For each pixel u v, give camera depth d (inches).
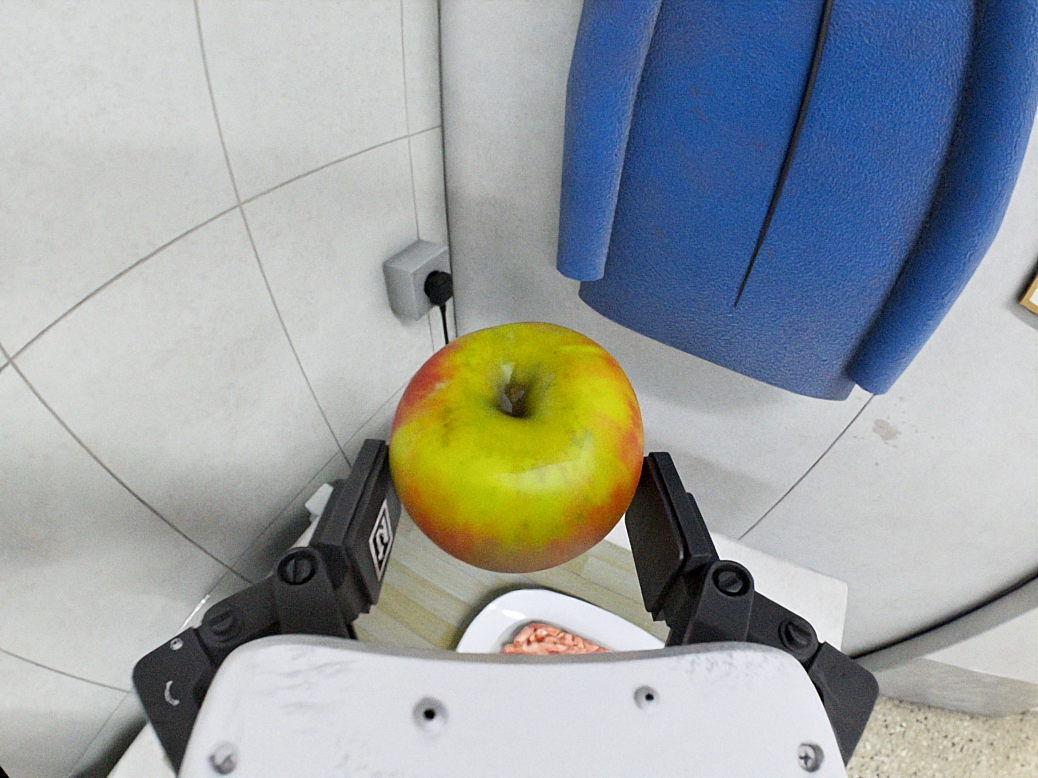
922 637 25.69
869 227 11.01
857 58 7.84
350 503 3.54
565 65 15.68
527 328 4.56
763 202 12.44
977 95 6.17
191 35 7.65
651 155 13.69
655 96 12.25
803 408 20.86
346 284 19.49
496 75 17.33
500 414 3.90
